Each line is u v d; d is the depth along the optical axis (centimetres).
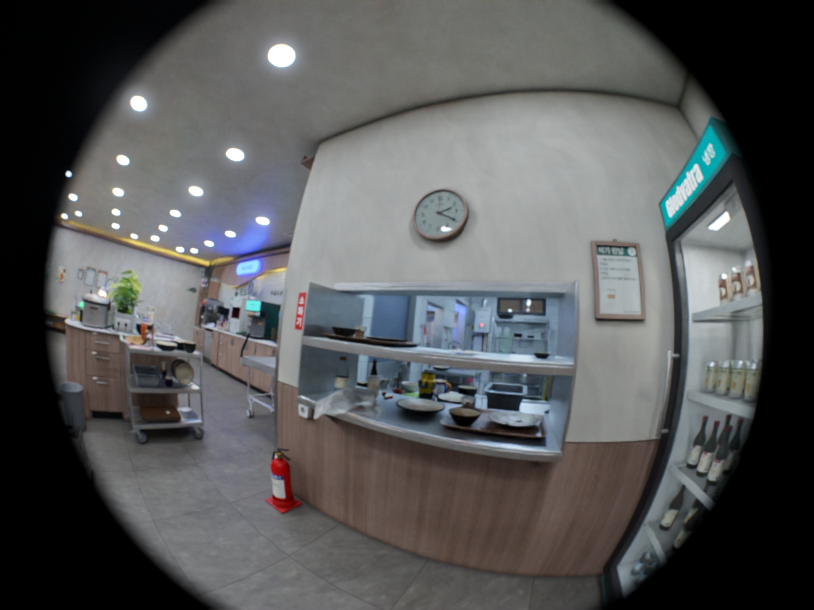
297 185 251.7
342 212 152.0
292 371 150.0
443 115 132.9
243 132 155.1
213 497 100.9
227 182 230.4
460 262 114.7
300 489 135.5
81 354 85.9
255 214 323.5
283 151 190.0
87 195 144.1
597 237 89.1
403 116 146.8
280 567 66.7
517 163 109.0
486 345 583.7
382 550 97.8
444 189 119.2
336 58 99.2
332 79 116.2
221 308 525.5
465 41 84.3
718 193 28.9
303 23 68.9
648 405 68.4
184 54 56.6
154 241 417.6
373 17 71.3
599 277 86.3
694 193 42.3
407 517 103.4
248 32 63.6
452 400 148.4
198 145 155.7
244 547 71.0
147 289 463.1
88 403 83.4
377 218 139.1
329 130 167.6
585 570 55.6
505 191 110.1
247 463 160.4
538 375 500.3
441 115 133.5
